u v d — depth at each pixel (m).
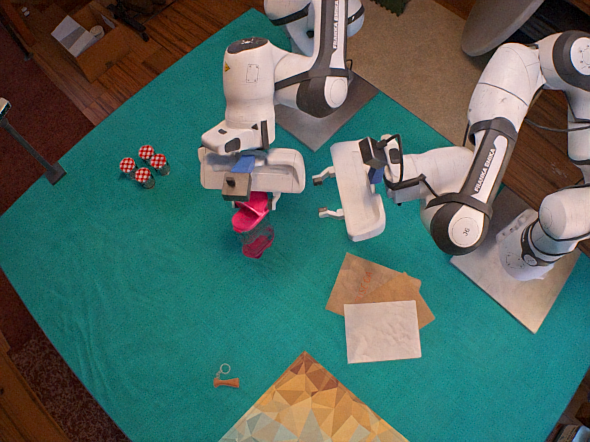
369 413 0.957
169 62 2.440
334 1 0.619
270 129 0.712
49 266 1.074
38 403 1.707
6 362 1.768
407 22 2.592
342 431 0.941
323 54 0.639
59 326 1.014
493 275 1.075
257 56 0.631
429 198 0.777
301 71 0.663
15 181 2.127
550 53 0.660
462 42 2.449
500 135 0.670
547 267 0.997
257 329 1.029
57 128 2.257
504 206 1.150
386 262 1.098
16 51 2.511
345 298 1.060
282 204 1.153
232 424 0.944
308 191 1.168
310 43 1.040
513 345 1.018
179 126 1.242
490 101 0.697
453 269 1.093
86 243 1.101
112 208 1.141
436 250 1.112
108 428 1.684
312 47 1.045
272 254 1.101
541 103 2.391
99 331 1.015
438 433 0.940
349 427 0.944
